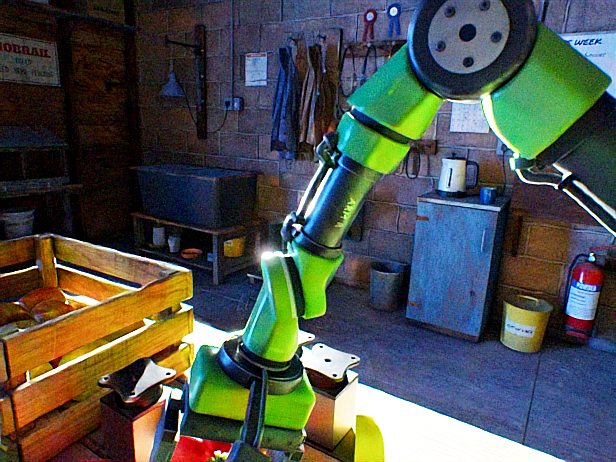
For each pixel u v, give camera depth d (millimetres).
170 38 3730
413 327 2609
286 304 307
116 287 743
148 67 3945
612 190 225
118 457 490
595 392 2023
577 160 228
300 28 3047
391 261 3015
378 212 3000
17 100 3308
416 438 562
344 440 553
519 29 214
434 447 547
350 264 3202
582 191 238
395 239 2971
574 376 2149
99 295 773
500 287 2659
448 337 2501
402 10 2646
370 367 2157
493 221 2226
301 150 3090
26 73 3326
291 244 315
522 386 2046
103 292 765
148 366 511
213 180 2958
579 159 227
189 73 3689
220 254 3115
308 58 2839
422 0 229
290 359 353
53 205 3673
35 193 3110
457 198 2408
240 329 2495
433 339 2470
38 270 809
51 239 803
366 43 2789
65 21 3418
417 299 2535
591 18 2169
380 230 3013
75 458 505
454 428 583
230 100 3436
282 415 333
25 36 3282
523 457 536
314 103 2904
